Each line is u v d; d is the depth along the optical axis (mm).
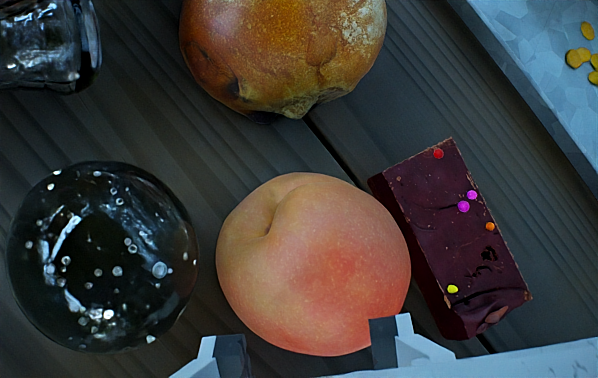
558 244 447
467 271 394
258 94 368
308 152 409
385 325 276
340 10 366
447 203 397
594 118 468
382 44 396
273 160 402
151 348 366
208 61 369
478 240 399
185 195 385
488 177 440
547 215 448
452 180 401
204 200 387
